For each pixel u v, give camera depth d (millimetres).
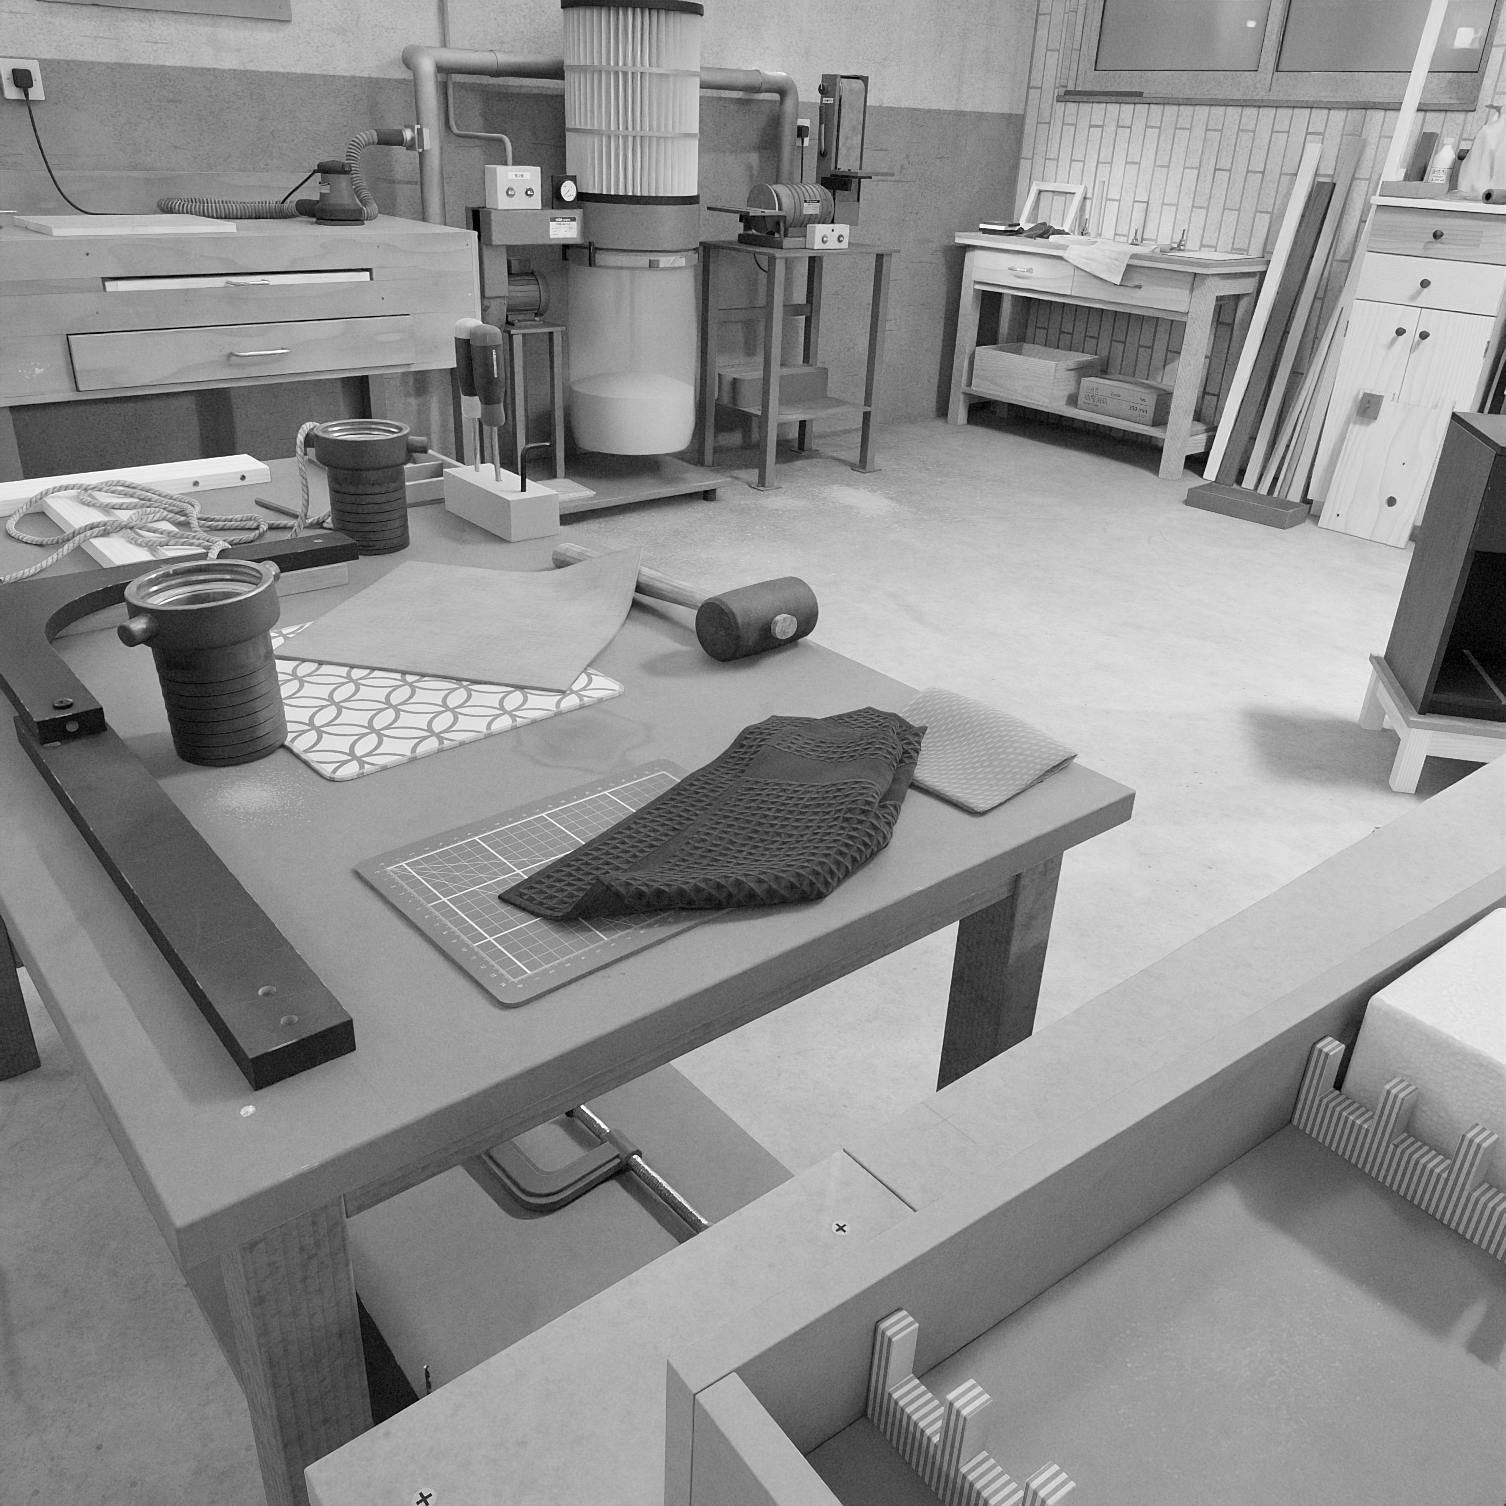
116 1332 1302
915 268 5185
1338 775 2566
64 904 724
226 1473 1173
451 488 1438
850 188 4198
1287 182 4503
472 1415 452
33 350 2727
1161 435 4701
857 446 5012
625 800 854
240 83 3398
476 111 3823
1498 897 650
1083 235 5112
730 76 4205
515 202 3584
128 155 3295
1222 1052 531
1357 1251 523
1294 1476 434
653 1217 1182
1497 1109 530
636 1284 505
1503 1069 525
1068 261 4800
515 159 3954
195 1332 1306
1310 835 2339
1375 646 3238
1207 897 2133
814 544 3826
